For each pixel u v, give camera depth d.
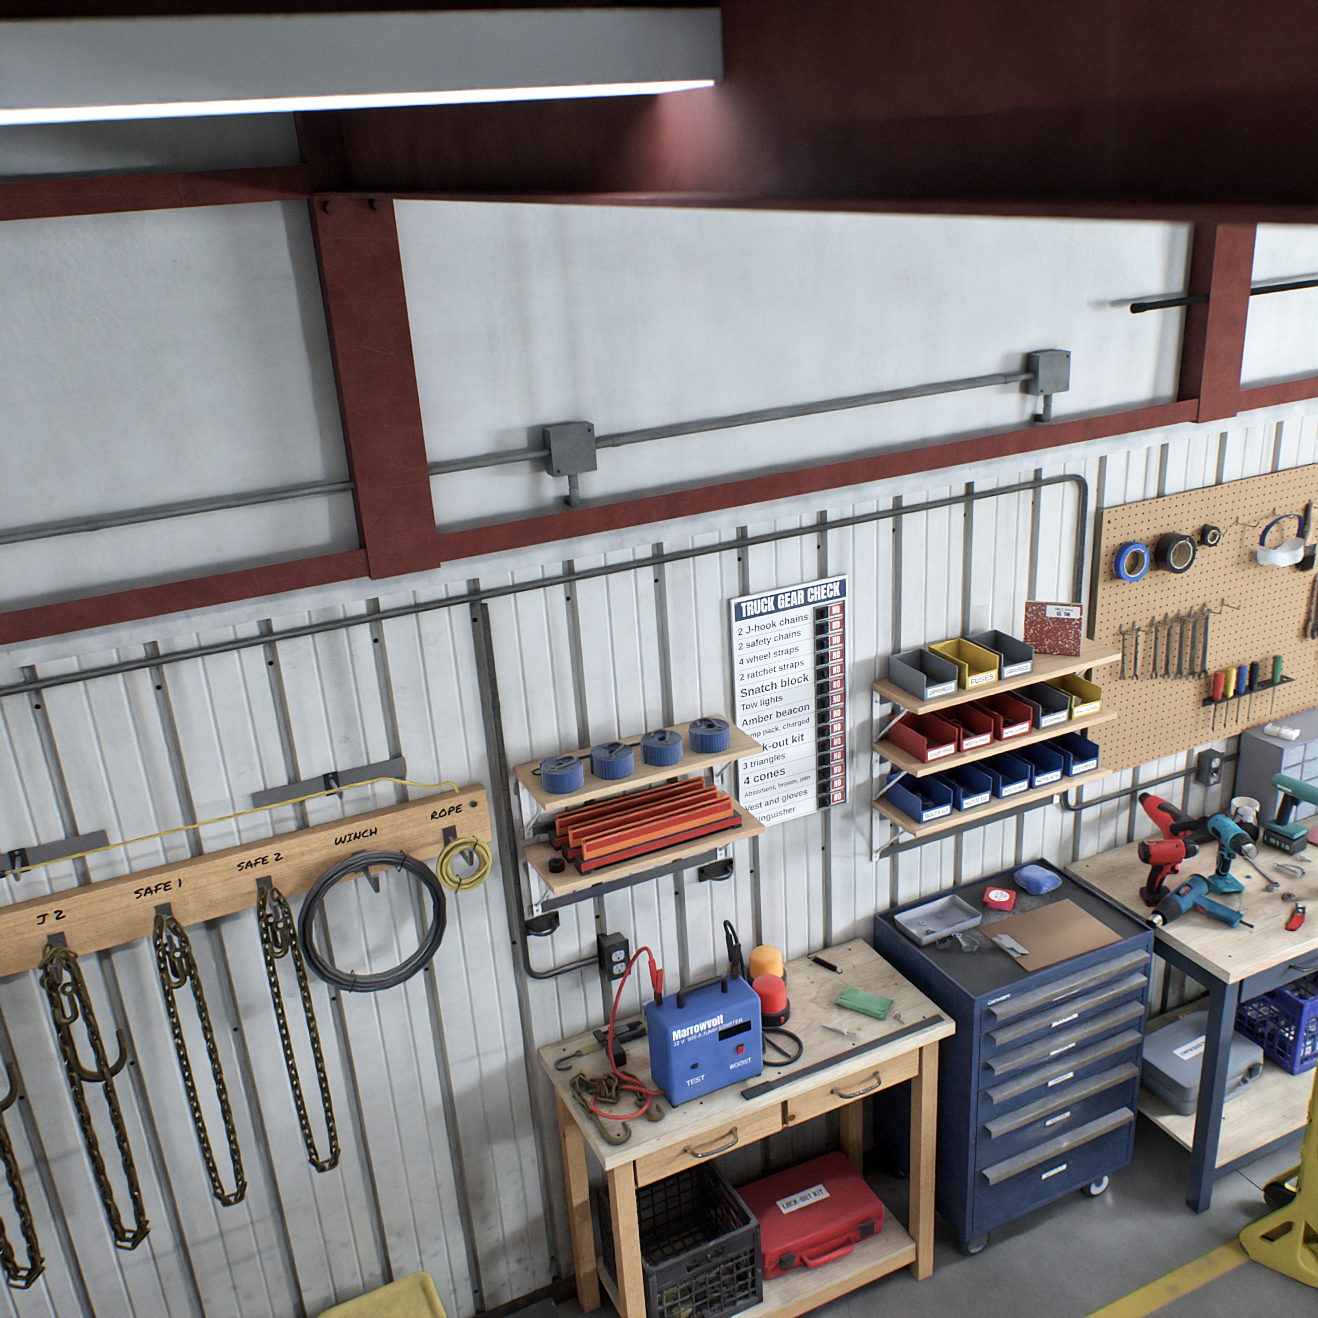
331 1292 3.303
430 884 2.937
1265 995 4.166
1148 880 3.769
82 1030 2.788
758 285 2.937
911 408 3.232
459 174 1.816
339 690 2.797
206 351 2.471
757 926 3.557
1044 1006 3.437
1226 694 3.995
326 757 2.834
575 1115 3.121
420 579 2.798
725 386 2.982
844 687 3.382
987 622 3.552
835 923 3.663
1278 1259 3.605
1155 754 3.994
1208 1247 3.715
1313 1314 3.488
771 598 3.195
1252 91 0.646
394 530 2.671
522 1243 3.532
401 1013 3.128
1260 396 3.648
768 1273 3.521
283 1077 3.042
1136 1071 3.654
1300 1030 4.056
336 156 2.395
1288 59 0.624
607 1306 3.650
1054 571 3.600
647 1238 3.655
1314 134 0.620
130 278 2.375
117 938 2.715
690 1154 3.094
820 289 3.010
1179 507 3.699
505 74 1.030
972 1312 3.559
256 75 0.954
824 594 3.262
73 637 2.525
